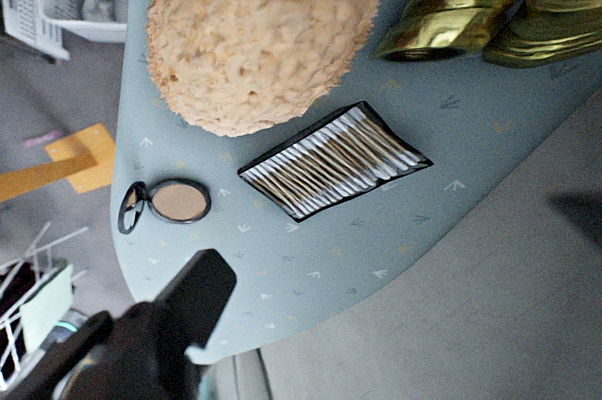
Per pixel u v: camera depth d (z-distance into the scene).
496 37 0.126
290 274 0.246
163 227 0.255
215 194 0.224
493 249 0.184
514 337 0.162
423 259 0.232
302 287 0.250
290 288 0.254
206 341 0.062
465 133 0.161
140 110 0.203
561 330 0.144
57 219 1.439
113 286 1.610
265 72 0.096
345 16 0.082
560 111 0.145
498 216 0.186
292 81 0.098
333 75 0.101
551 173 0.165
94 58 0.968
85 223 1.401
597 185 0.145
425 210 0.188
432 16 0.113
